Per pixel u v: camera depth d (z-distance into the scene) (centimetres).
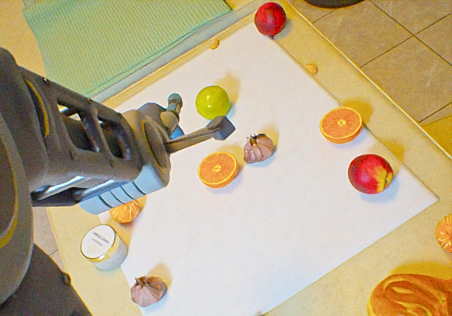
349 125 101.6
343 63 115.3
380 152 100.2
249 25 131.1
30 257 20.4
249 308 92.1
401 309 78.7
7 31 167.1
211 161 107.6
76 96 36.6
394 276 82.8
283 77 118.2
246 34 129.7
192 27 134.2
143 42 137.3
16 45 160.9
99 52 140.9
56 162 30.0
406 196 93.7
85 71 138.5
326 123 103.5
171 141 55.2
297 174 103.5
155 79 131.9
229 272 97.0
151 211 110.1
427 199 92.2
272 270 94.5
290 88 115.8
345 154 102.4
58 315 22.1
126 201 49.7
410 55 203.5
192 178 111.2
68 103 35.6
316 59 118.3
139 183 47.8
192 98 123.8
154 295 95.8
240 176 107.6
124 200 49.2
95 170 35.6
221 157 107.4
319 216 97.2
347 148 103.0
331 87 112.6
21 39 161.8
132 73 137.5
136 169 43.7
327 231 95.1
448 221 83.5
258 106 116.0
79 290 105.7
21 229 20.3
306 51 120.6
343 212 96.0
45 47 150.2
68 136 32.6
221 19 137.4
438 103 188.0
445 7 210.8
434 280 80.2
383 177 91.2
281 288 92.1
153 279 97.3
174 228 106.0
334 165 101.9
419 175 95.3
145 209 110.9
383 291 81.6
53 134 29.8
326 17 229.2
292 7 131.3
